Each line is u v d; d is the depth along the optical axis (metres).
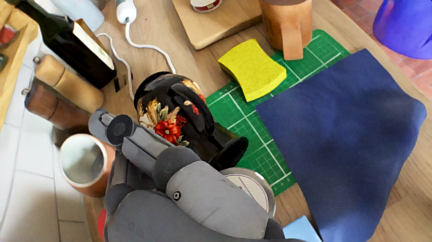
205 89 0.360
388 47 1.185
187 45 0.414
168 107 0.254
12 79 0.229
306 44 0.327
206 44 0.390
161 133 0.264
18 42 0.270
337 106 0.280
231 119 0.322
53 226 0.255
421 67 1.077
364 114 0.261
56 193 0.294
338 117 0.274
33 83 0.337
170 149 0.092
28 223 0.225
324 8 0.361
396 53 1.166
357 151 0.249
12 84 0.227
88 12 0.607
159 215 0.070
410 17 0.927
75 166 0.318
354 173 0.233
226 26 0.378
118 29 0.527
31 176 0.260
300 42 0.281
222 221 0.067
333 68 0.304
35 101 0.249
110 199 0.078
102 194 0.293
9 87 0.221
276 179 0.270
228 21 0.382
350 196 0.215
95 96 0.399
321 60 0.317
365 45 0.306
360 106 0.269
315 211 0.232
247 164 0.289
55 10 0.493
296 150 0.275
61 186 0.314
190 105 0.261
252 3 0.387
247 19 0.372
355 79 0.285
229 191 0.077
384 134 0.236
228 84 0.347
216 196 0.074
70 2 0.596
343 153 0.253
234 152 0.279
